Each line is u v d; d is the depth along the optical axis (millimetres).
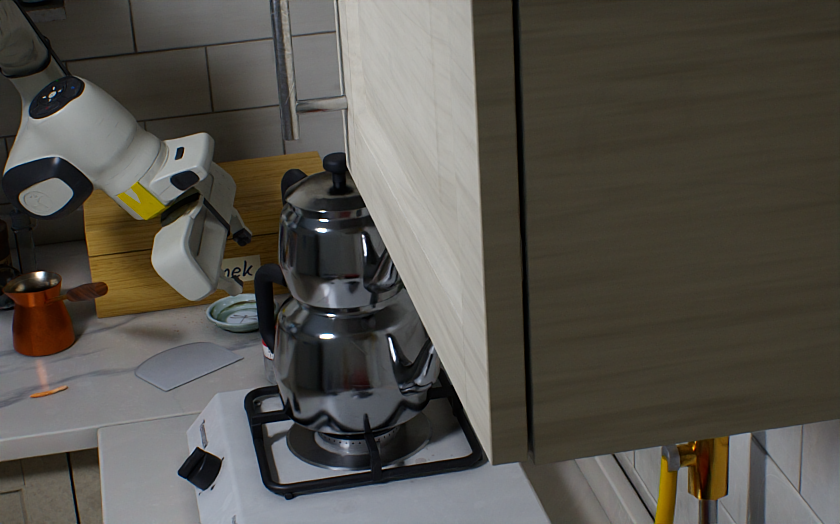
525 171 736
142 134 1971
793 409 809
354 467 1759
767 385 801
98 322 2302
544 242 750
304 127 2599
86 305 2355
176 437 1999
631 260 762
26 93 2031
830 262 783
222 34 2519
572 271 758
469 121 737
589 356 776
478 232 749
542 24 711
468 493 1704
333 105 1117
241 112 2571
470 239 769
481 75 716
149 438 2000
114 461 1955
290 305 1755
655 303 773
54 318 2211
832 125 756
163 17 2493
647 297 771
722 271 773
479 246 751
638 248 760
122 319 2306
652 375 787
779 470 1340
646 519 1689
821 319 793
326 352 1708
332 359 1708
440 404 1878
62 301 2231
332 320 1713
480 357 782
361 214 1677
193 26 2506
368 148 1053
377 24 960
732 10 726
